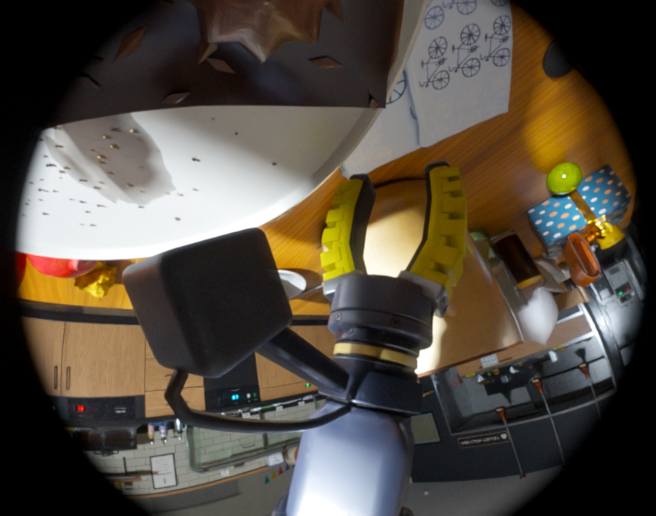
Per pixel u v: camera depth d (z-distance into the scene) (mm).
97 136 118
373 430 96
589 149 397
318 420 85
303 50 50
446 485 4336
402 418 102
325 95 61
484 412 7950
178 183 160
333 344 3510
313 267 547
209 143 142
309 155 166
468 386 8476
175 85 50
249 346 50
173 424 2568
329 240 158
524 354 3763
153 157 139
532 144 362
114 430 2106
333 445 96
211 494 4487
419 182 365
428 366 269
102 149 125
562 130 346
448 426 4707
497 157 373
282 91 58
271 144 153
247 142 148
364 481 87
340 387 89
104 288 363
